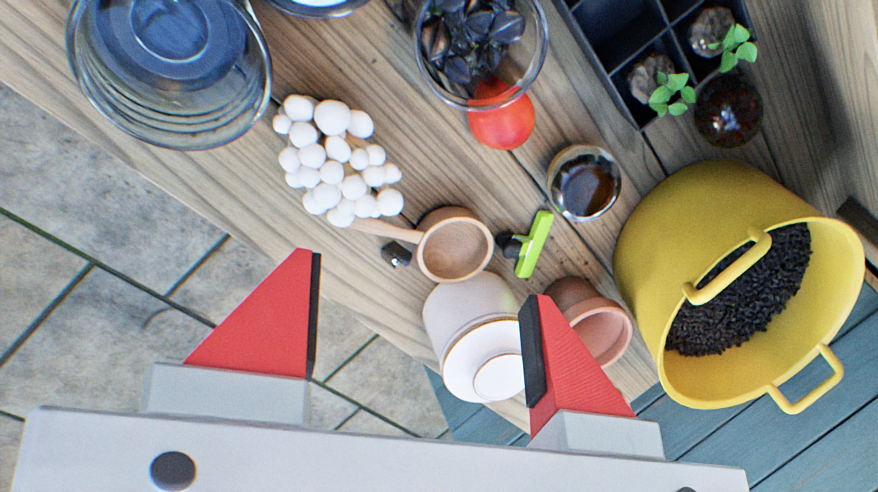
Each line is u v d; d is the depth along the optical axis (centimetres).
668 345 82.3
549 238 72.5
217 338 12.4
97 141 46.6
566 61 58.5
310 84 50.7
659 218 71.1
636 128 61.9
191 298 146.8
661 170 72.2
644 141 68.4
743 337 86.1
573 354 16.7
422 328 73.8
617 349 79.3
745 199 67.8
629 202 73.6
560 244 73.7
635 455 15.9
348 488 10.9
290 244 59.6
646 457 16.1
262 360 12.6
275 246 59.1
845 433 107.6
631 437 16.0
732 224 65.8
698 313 79.6
